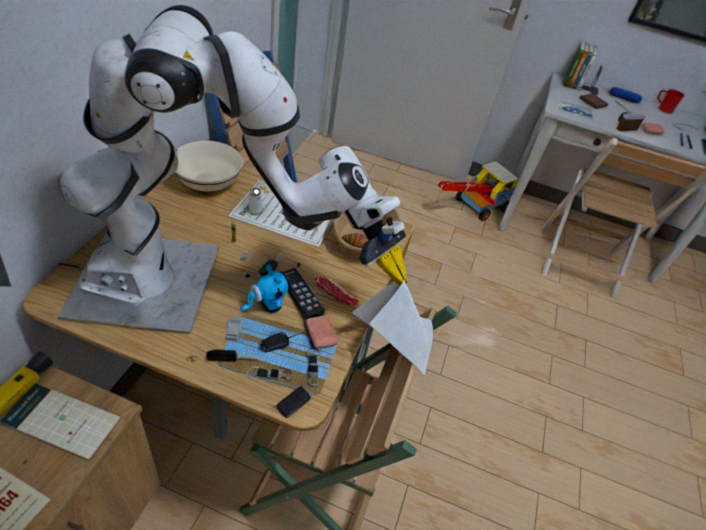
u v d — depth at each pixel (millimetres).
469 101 2855
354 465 1174
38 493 1109
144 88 798
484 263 2709
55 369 1318
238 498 1699
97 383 1704
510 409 2100
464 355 2259
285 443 1387
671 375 2358
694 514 1900
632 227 3127
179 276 1351
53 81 1116
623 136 2332
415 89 2907
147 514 1624
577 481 1922
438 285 2541
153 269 1251
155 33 816
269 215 1587
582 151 2946
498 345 2329
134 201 1163
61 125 1180
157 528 1601
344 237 1514
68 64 1138
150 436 1800
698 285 2849
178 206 1556
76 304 1240
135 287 1254
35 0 1009
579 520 1819
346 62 2930
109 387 1785
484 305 2492
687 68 2510
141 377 1953
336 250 1525
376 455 1104
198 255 1414
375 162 3226
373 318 1294
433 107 2942
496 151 3126
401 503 1767
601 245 2973
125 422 1249
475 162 3215
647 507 1892
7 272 1181
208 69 834
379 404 1230
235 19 1723
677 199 2332
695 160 2292
